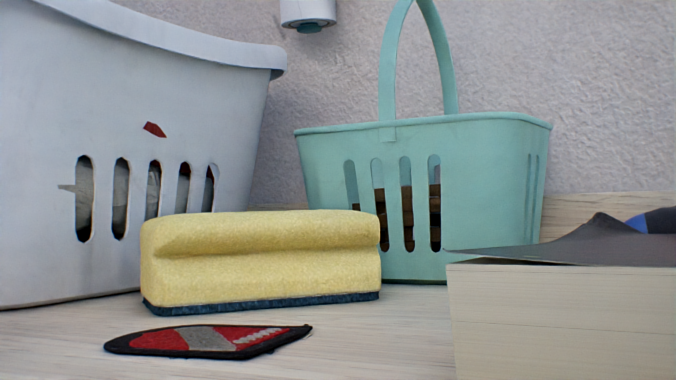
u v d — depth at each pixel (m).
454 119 0.472
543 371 0.191
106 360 0.271
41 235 0.429
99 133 0.459
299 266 0.409
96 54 0.450
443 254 0.486
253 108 0.603
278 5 0.743
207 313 0.389
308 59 0.725
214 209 0.570
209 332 0.312
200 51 0.515
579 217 0.572
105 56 0.457
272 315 0.375
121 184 0.486
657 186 0.570
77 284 0.455
